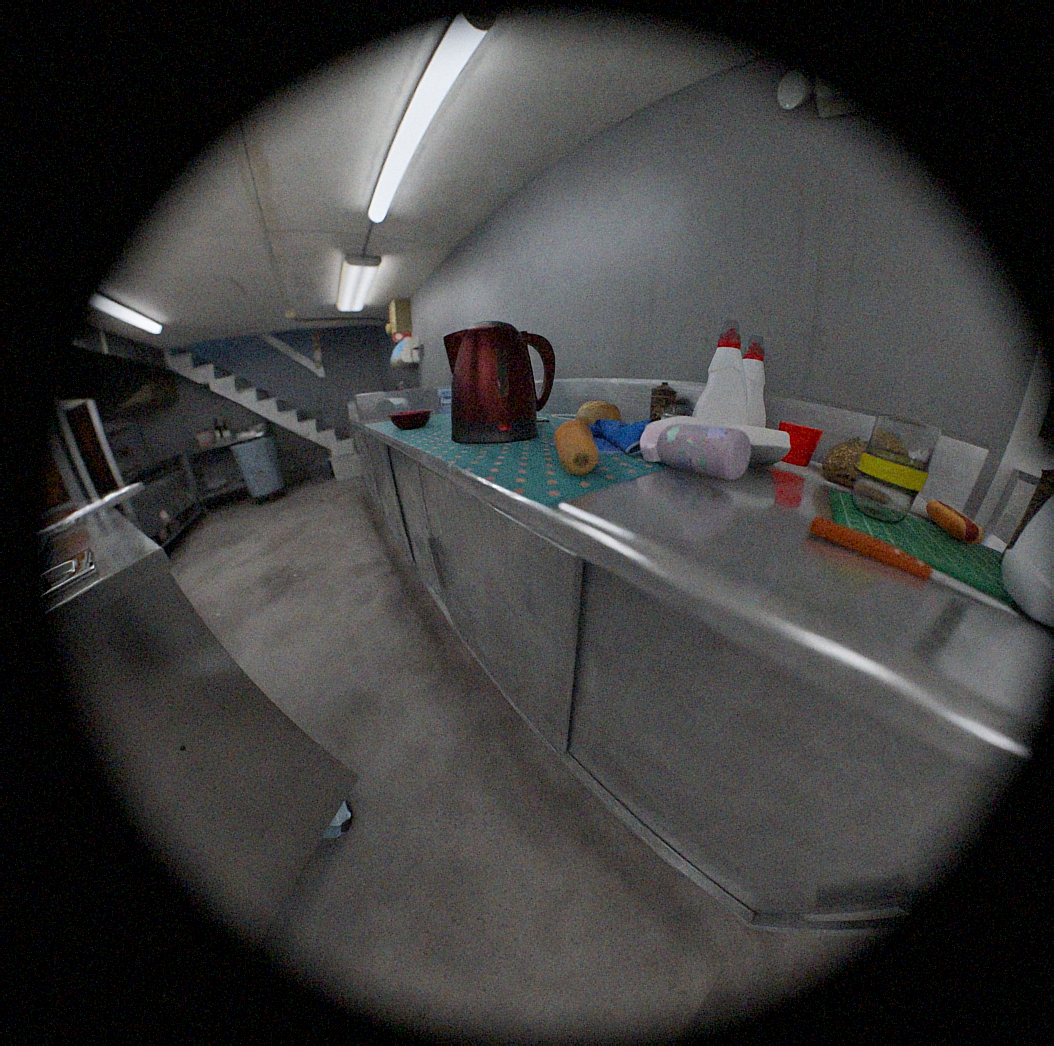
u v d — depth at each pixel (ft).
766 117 0.942
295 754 1.247
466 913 1.230
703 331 2.329
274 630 3.591
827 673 0.363
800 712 0.601
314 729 2.399
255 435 8.590
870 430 1.519
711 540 0.658
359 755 2.276
